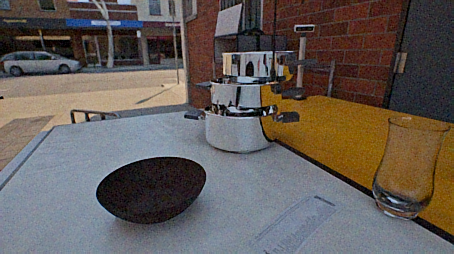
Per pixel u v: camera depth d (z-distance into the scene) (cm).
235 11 176.0
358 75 144.4
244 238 33.4
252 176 49.6
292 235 33.6
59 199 43.2
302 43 114.4
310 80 181.5
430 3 107.3
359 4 137.3
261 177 49.2
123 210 38.8
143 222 33.6
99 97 625.1
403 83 122.4
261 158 57.7
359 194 42.8
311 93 182.5
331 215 37.5
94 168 54.5
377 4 128.1
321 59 168.7
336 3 151.1
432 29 108.0
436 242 32.0
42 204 41.9
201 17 379.2
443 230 34.0
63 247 32.5
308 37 177.0
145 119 93.2
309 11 172.4
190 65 476.9
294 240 32.7
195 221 36.9
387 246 31.5
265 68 56.5
